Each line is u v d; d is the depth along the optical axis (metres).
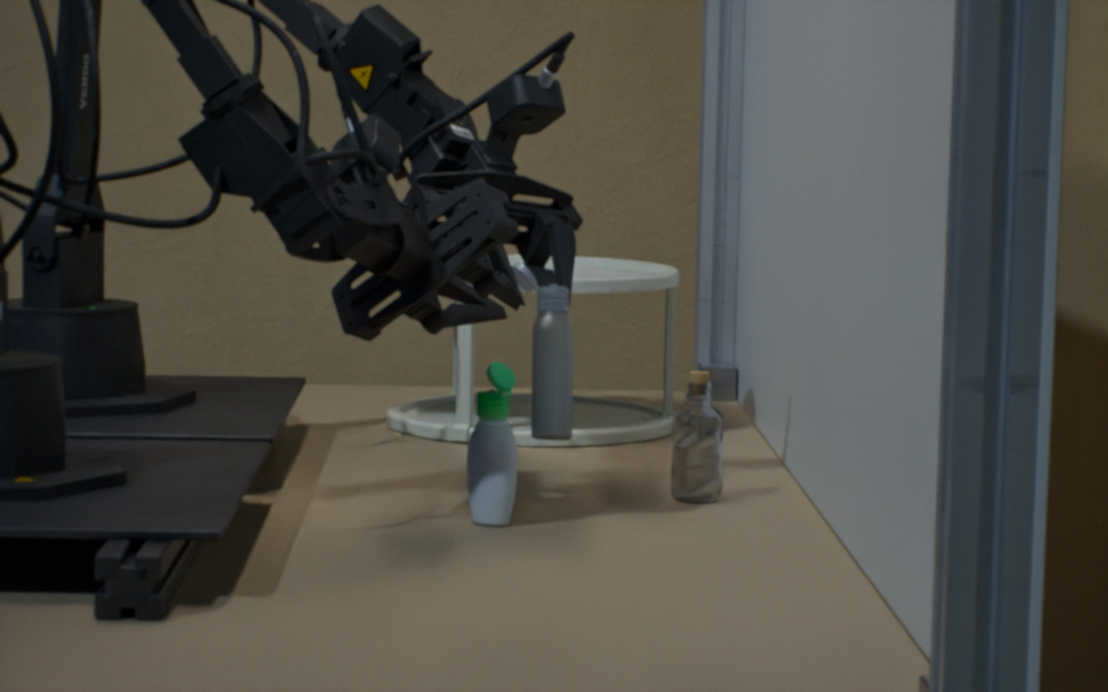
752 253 2.546
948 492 1.244
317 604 1.637
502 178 2.025
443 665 1.481
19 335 2.146
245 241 3.351
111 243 3.347
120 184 3.339
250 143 1.761
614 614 1.627
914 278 1.595
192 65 1.752
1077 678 2.708
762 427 2.428
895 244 1.671
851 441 1.850
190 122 3.333
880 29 1.751
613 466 2.219
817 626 1.605
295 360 3.370
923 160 1.571
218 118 1.766
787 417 2.234
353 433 2.379
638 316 3.375
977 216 1.223
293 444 2.305
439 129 2.042
